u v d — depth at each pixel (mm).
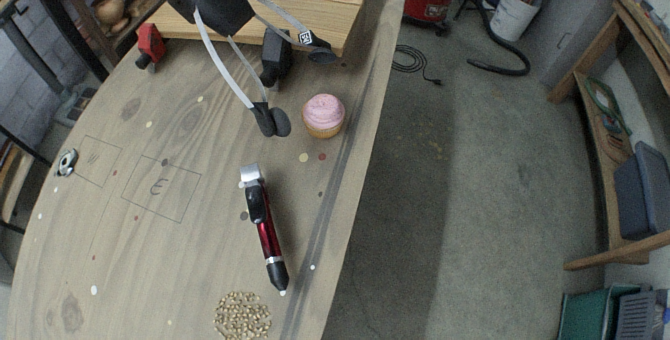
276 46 384
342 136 410
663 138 724
